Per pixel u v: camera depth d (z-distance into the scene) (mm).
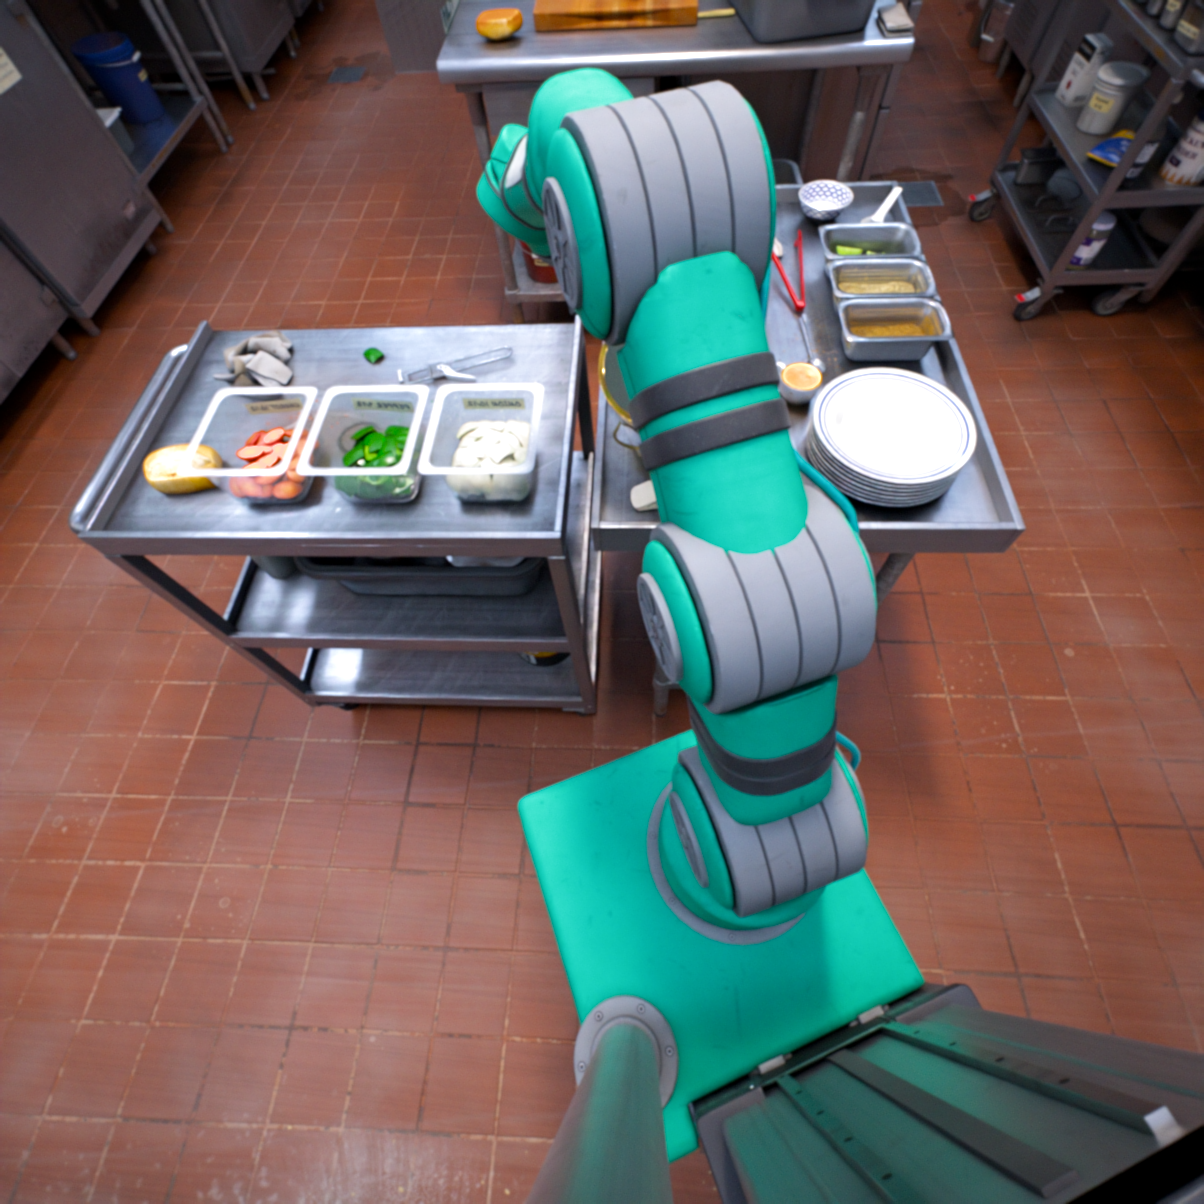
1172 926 1348
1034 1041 367
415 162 3197
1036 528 1881
